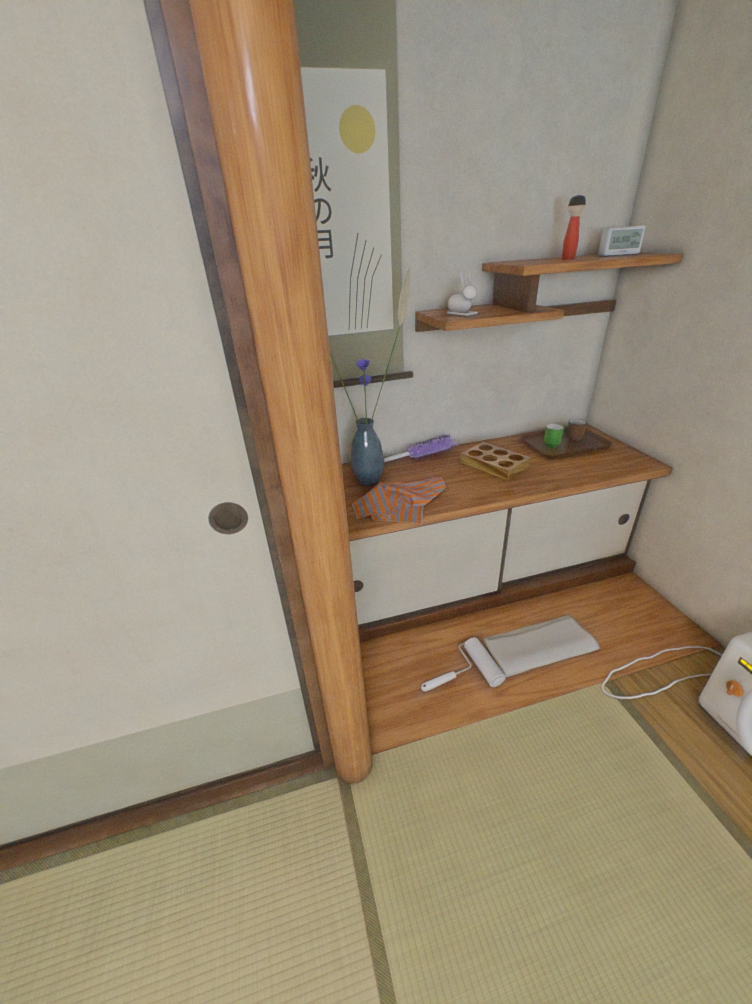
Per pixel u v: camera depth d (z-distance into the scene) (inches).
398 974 33.72
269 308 21.33
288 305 21.23
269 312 21.44
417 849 40.50
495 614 64.76
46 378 23.79
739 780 44.30
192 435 27.47
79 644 32.94
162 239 22.16
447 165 50.78
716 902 36.38
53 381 23.95
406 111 47.23
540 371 67.95
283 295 20.99
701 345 53.52
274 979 33.80
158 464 27.80
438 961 34.21
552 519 62.83
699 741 47.80
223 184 20.14
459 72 46.80
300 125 18.59
